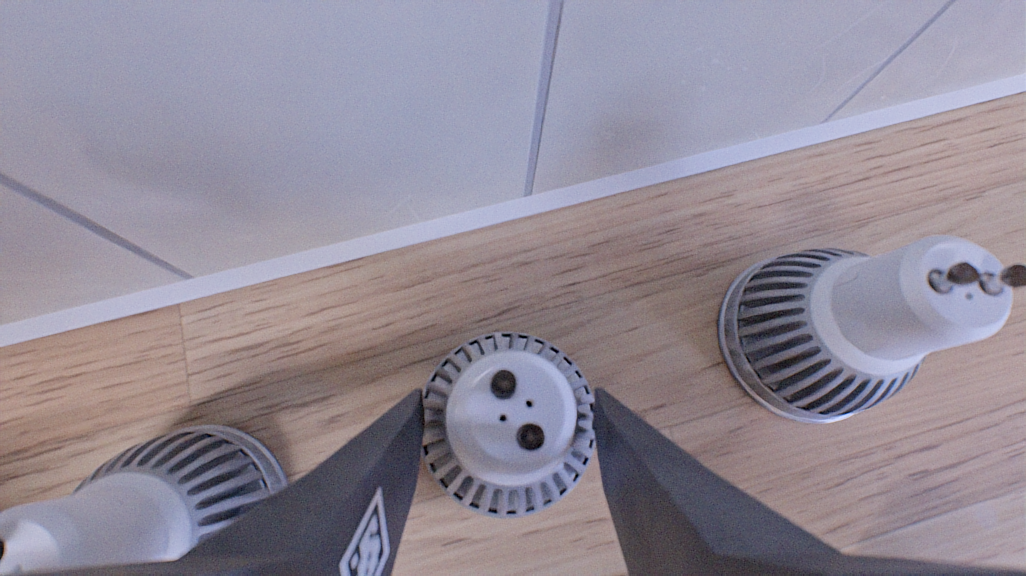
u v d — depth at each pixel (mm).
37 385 147
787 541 69
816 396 134
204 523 114
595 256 162
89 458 142
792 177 172
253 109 93
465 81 102
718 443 148
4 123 81
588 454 127
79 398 146
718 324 156
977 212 171
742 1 102
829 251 139
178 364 149
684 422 149
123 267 133
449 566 137
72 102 81
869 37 128
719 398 152
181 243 130
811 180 172
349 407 148
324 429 146
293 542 70
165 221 119
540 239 163
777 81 136
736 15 106
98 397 146
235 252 142
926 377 155
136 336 151
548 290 159
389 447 96
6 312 139
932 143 177
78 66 75
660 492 83
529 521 141
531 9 89
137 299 150
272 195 121
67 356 149
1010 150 178
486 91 107
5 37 69
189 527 110
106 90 81
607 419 107
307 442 145
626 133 140
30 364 148
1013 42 154
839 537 142
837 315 123
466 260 161
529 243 163
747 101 142
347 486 83
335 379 150
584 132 133
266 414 146
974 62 159
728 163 171
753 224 167
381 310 156
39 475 140
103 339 151
